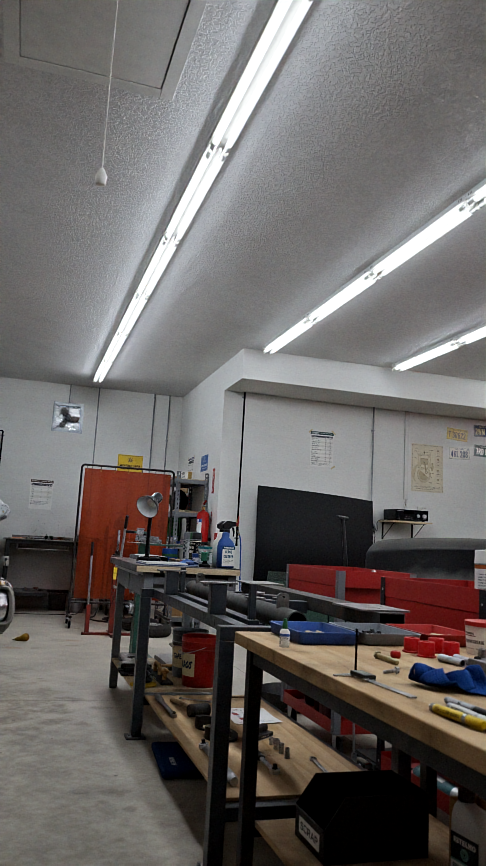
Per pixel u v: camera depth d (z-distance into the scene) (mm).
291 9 2751
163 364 8672
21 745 3417
